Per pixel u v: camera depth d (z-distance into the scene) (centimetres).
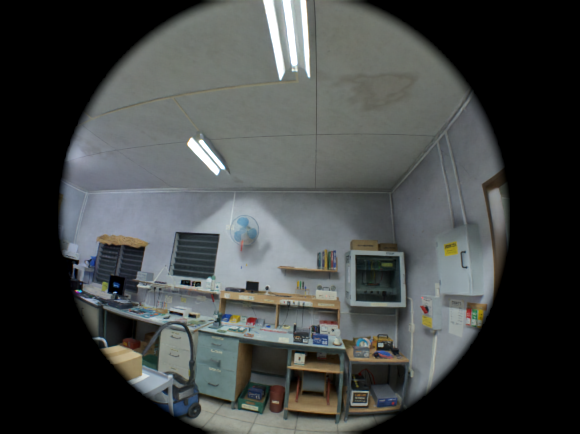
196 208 317.9
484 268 105.5
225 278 279.4
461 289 114.6
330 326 218.4
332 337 210.2
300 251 274.7
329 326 218.6
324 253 250.0
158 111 159.8
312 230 280.5
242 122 172.2
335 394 195.5
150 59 111.0
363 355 181.7
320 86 131.5
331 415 173.1
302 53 104.6
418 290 192.0
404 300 199.3
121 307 228.1
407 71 111.1
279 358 240.3
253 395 194.8
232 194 315.3
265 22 92.6
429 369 148.5
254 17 89.9
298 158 222.5
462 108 121.2
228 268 282.8
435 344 147.7
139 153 227.3
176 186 325.7
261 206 302.2
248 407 175.2
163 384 88.0
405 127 160.2
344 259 263.3
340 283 255.7
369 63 110.7
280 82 129.7
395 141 179.6
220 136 192.9
